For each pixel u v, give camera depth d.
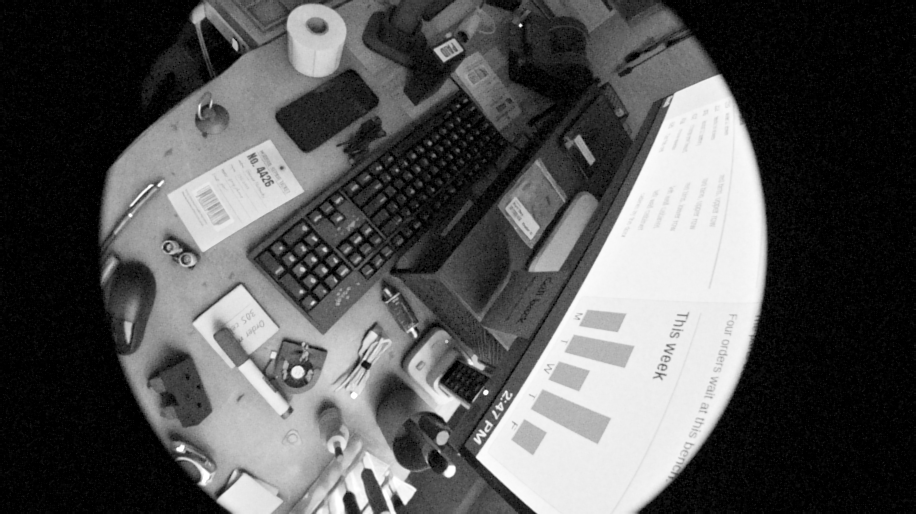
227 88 0.364
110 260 0.275
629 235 0.237
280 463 0.346
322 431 0.330
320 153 0.411
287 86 0.399
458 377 0.382
